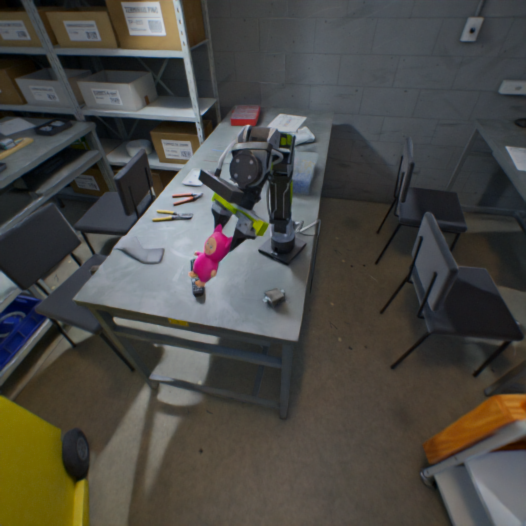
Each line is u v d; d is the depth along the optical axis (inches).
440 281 46.77
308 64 85.13
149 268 44.21
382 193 108.60
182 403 62.23
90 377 66.64
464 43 74.63
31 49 76.72
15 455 39.35
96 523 49.10
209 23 83.36
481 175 96.44
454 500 45.77
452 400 61.43
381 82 84.36
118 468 54.42
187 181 61.41
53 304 58.48
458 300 56.93
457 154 93.51
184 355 69.87
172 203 56.14
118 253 46.68
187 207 55.10
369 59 81.20
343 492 51.23
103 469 54.37
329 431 57.91
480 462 40.43
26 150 74.10
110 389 64.64
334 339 71.92
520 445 46.93
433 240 49.38
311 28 79.18
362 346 70.46
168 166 93.39
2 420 39.21
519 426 30.38
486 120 80.88
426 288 52.68
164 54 70.67
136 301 39.91
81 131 82.50
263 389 63.89
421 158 96.78
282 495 51.13
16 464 38.99
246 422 59.38
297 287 40.99
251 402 56.70
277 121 83.66
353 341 71.43
